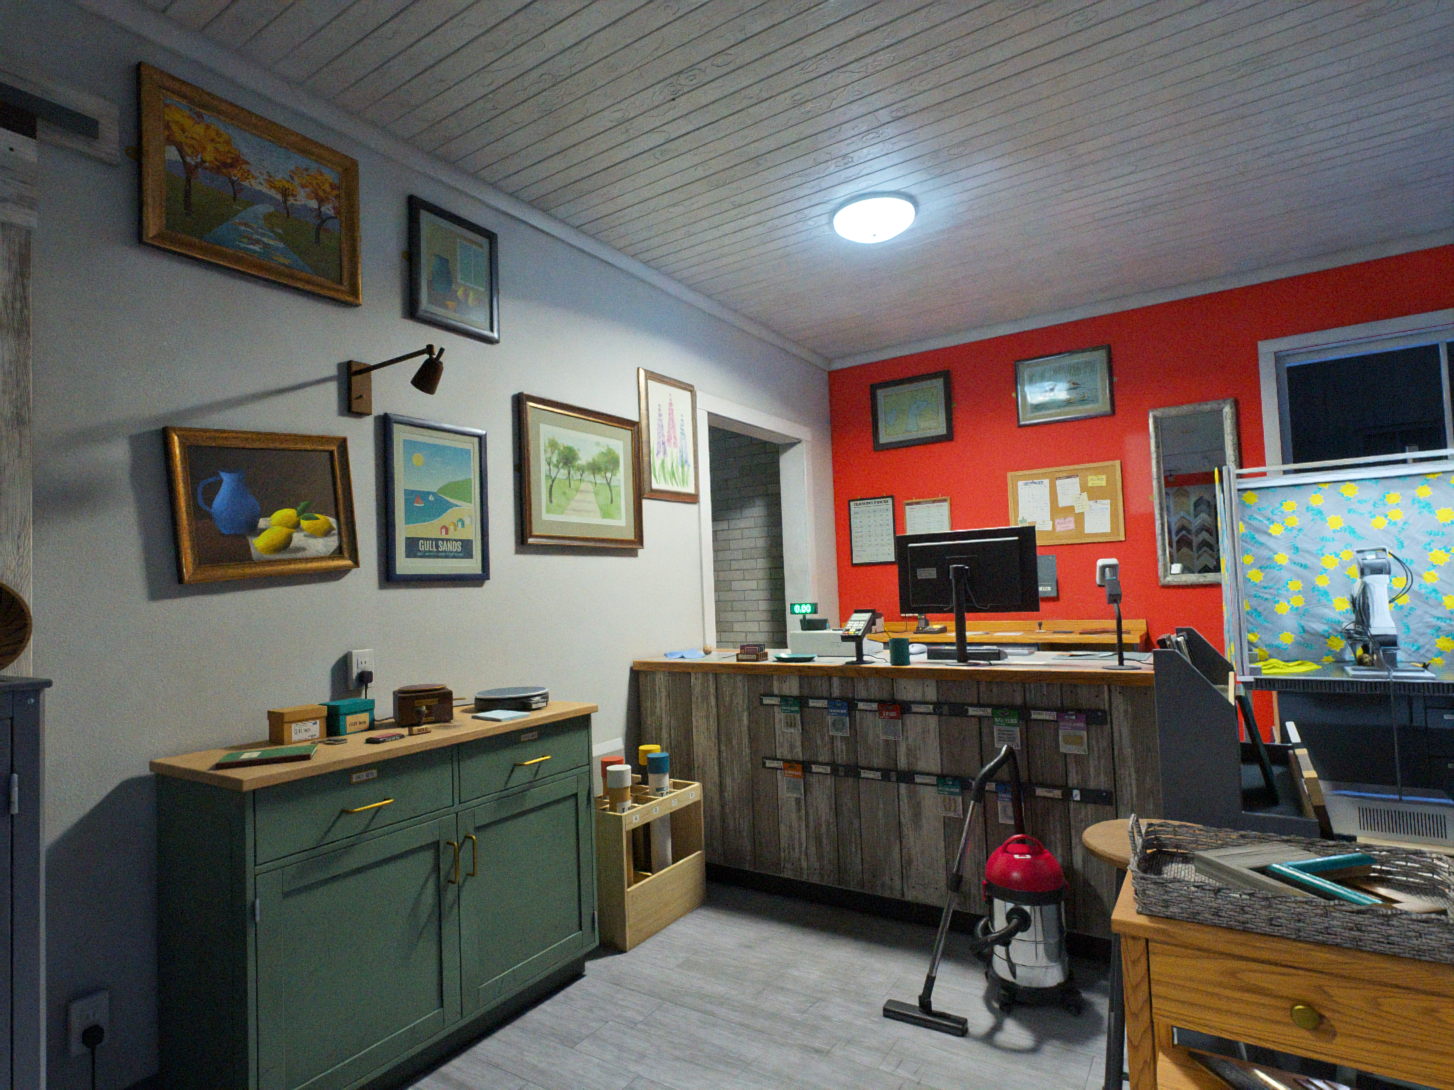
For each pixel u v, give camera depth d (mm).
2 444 1665
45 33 1806
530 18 2062
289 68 2219
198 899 1753
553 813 2392
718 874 3239
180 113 2020
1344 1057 1032
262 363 2173
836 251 3581
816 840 2935
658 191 2982
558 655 3056
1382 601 2827
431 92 2344
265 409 2173
